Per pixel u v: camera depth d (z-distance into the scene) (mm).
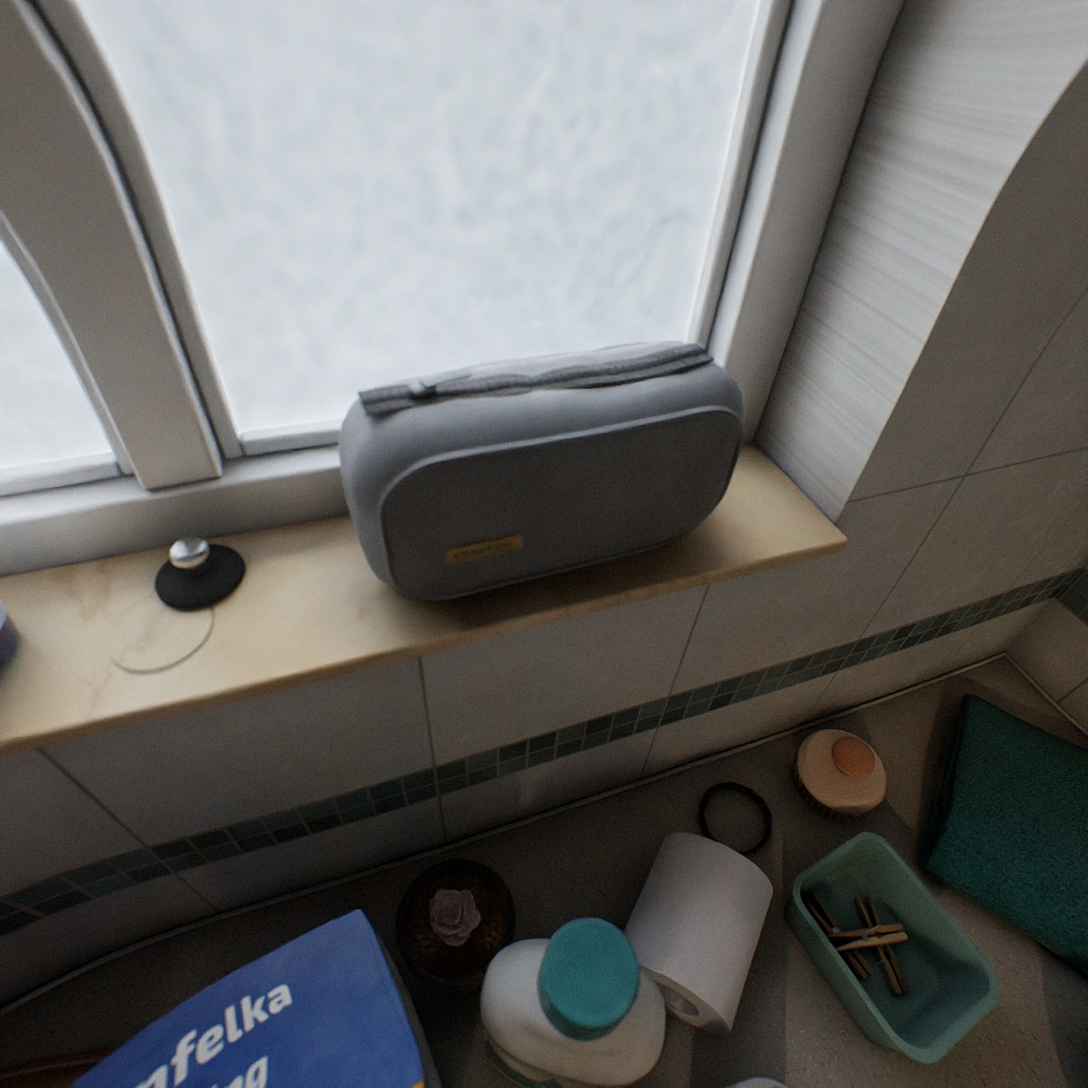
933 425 395
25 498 351
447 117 312
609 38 310
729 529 422
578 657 442
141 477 354
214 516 382
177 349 318
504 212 353
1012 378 390
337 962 323
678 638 471
